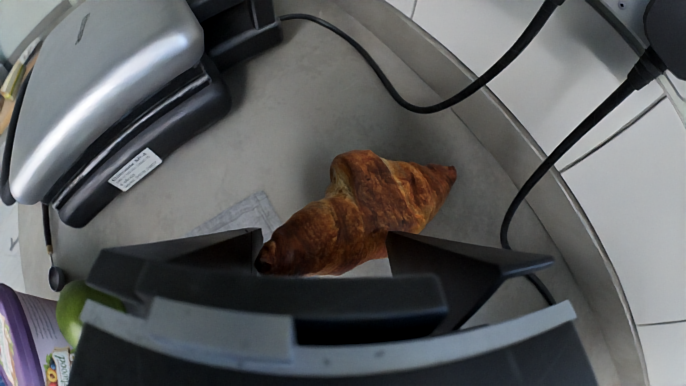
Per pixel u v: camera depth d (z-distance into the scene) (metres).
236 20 0.224
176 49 0.130
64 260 0.156
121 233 0.181
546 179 0.187
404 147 0.234
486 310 0.182
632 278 0.126
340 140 0.232
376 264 0.194
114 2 0.145
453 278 0.067
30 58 0.301
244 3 0.237
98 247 0.171
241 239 0.097
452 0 0.179
